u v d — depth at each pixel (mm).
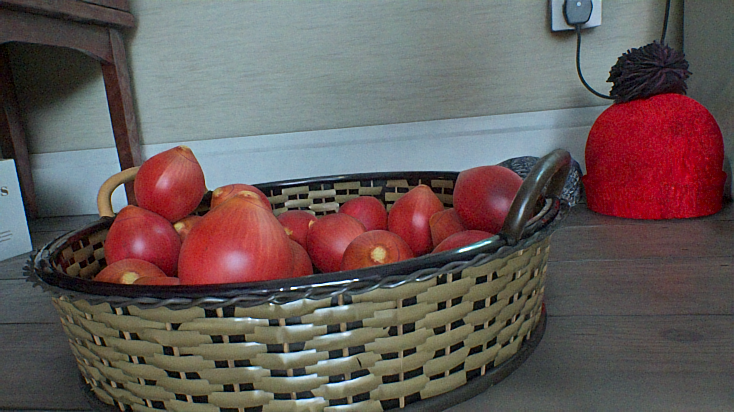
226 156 1191
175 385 323
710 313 449
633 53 789
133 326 318
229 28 1155
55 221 1221
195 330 307
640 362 381
